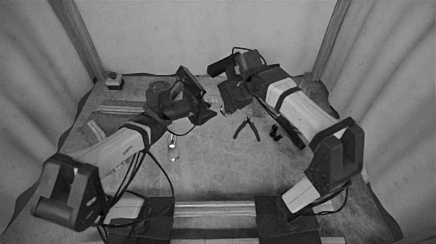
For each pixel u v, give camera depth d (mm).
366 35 974
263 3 1141
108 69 1361
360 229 843
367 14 995
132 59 1347
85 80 1257
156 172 975
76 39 1206
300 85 1369
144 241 757
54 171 441
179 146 1064
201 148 1059
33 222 843
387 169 863
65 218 433
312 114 494
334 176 463
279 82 560
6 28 853
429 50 717
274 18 1180
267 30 1231
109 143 518
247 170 989
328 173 462
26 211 868
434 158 705
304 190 596
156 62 1343
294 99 525
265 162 1017
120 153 531
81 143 1064
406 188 795
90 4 1122
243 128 1143
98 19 1171
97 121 1137
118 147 520
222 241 768
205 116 766
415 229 796
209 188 932
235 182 952
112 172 967
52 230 824
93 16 1158
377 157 932
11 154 844
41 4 989
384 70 898
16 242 809
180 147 1060
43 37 1003
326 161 455
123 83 1333
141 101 1246
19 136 886
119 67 1368
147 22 1179
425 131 727
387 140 887
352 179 973
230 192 923
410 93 779
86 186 428
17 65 866
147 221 725
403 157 793
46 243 800
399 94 811
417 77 753
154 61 1339
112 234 770
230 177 966
